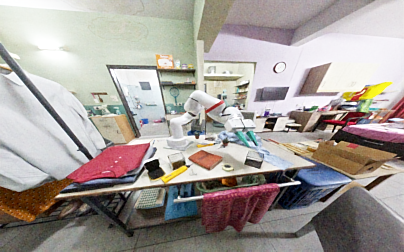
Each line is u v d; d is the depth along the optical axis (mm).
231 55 2064
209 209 472
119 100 2181
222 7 1032
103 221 790
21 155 429
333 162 815
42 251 635
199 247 637
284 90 2494
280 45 2100
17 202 485
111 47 1748
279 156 607
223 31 1857
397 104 3060
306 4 1478
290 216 795
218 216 506
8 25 1475
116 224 582
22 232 733
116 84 2020
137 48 1803
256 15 1649
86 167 446
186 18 1676
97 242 671
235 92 4289
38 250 640
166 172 490
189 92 2306
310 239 662
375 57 2530
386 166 807
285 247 629
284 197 862
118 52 1793
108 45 1730
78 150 596
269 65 2264
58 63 1753
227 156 620
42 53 1665
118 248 641
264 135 2653
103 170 426
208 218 525
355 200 387
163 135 2836
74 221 795
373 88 2434
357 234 351
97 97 2093
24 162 428
